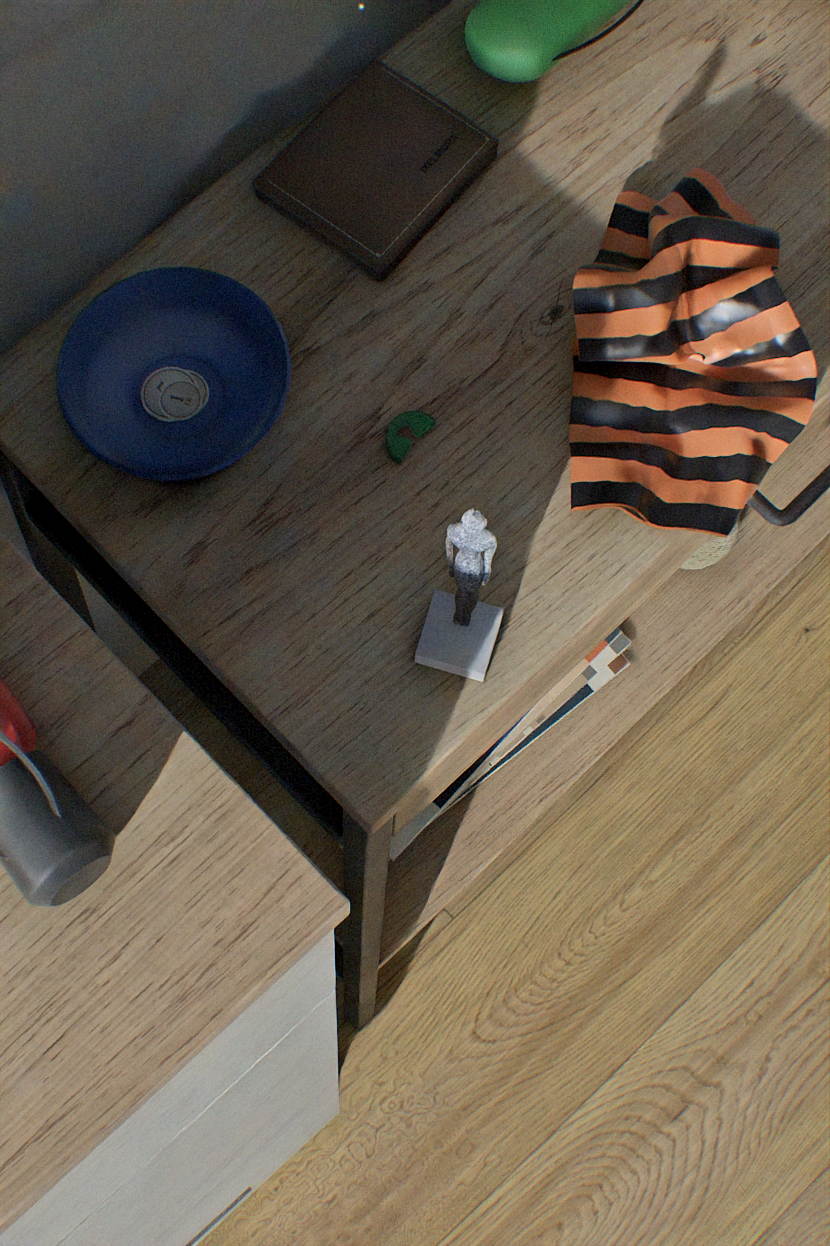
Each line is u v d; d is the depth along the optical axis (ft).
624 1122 5.692
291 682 3.344
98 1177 2.959
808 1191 5.636
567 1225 5.588
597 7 3.682
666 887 5.924
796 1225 5.602
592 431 3.502
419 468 3.478
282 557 3.416
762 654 6.173
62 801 2.583
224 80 3.496
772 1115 5.708
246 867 2.707
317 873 2.708
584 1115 5.695
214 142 3.647
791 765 6.059
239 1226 5.558
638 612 5.442
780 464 3.899
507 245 3.629
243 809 2.733
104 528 3.423
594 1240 5.576
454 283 3.599
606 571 3.427
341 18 3.642
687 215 3.479
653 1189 5.629
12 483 3.776
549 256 3.624
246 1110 3.737
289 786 3.697
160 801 2.733
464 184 3.637
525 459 3.490
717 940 5.876
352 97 3.649
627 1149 5.666
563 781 5.281
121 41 3.142
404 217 3.567
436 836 5.222
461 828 5.231
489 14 3.661
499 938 5.860
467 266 3.612
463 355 3.552
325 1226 5.567
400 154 3.611
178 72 3.354
